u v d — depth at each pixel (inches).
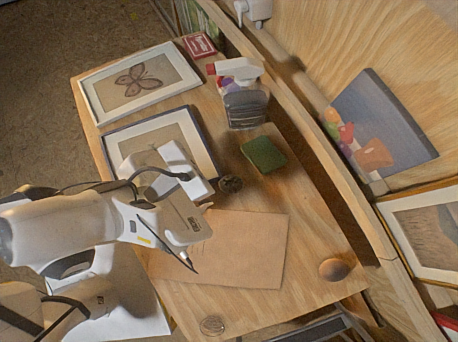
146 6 72.11
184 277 22.92
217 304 22.30
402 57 11.18
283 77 21.57
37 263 10.76
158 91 27.26
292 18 17.79
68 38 70.62
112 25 70.73
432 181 13.86
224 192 23.07
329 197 33.34
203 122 26.59
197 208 17.57
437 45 9.15
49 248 10.09
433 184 12.31
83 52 68.54
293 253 23.16
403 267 16.33
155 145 25.85
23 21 74.12
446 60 9.17
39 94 65.72
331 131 19.28
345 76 16.67
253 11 19.09
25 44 71.35
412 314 16.52
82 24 71.85
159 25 69.39
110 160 25.73
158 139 25.98
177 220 15.80
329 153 18.58
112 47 68.21
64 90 65.39
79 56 68.24
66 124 62.60
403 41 10.53
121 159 25.67
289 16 17.96
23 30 73.05
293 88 21.27
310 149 30.99
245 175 25.09
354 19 12.41
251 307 22.10
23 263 9.73
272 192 24.60
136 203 12.85
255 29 23.11
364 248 29.80
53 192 14.78
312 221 23.78
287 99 19.91
